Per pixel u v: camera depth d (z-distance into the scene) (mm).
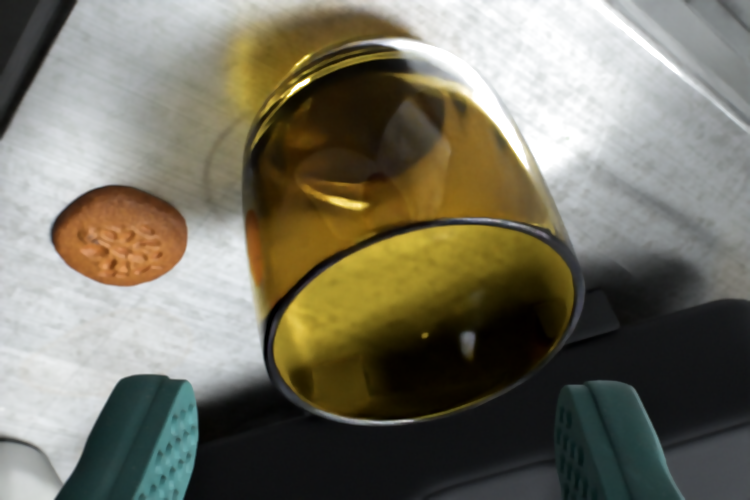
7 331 279
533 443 290
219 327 300
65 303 274
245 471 305
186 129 232
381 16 217
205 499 302
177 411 116
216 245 268
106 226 244
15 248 252
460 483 287
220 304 290
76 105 219
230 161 243
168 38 209
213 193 251
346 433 307
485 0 220
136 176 241
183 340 301
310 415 319
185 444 119
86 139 227
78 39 204
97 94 217
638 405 115
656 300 344
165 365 310
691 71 256
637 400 116
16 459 314
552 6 225
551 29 231
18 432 324
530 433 292
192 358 310
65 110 219
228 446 314
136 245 252
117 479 99
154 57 213
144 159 237
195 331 299
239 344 309
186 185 247
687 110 265
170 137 233
